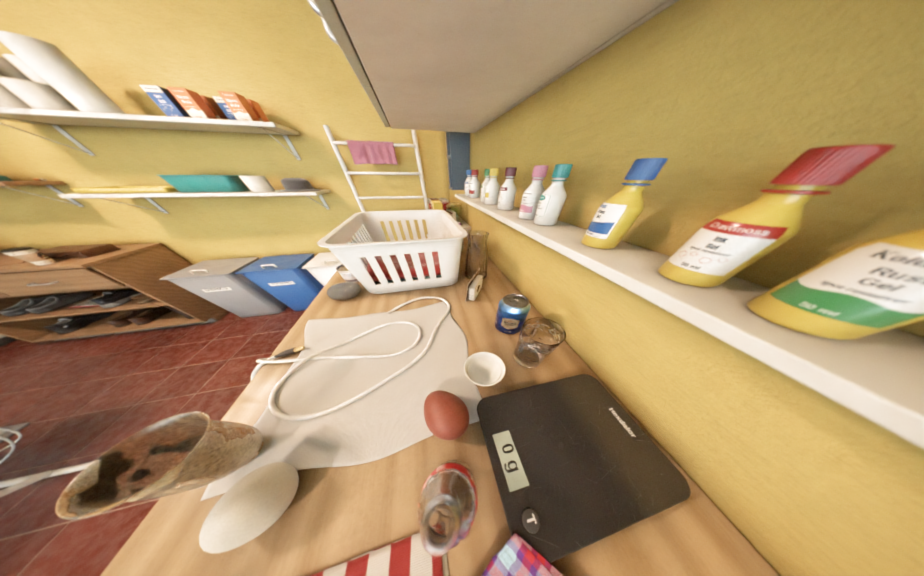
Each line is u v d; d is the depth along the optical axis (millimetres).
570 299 369
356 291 533
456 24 189
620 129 224
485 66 263
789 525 160
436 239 434
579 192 299
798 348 94
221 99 846
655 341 234
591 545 183
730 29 140
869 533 128
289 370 340
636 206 179
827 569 147
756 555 179
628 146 220
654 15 176
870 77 102
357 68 274
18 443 830
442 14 178
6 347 1279
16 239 1119
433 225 830
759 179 141
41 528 635
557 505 195
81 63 768
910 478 112
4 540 613
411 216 782
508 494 201
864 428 122
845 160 87
